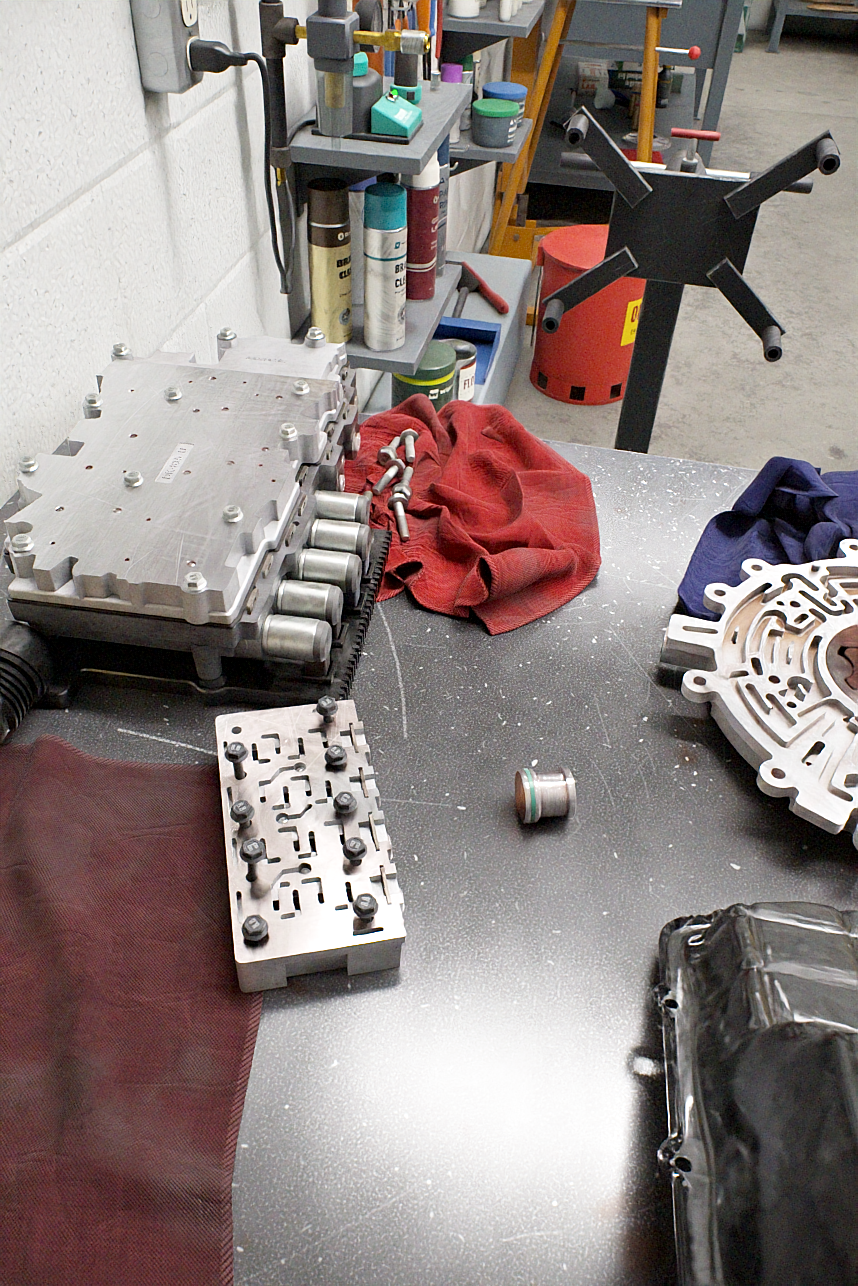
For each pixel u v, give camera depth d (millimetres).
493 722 647
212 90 1149
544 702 662
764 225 3751
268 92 996
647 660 695
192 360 821
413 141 1386
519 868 564
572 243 2525
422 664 684
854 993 432
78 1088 456
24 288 853
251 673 651
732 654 663
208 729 634
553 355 2648
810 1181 315
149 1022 490
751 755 604
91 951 506
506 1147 453
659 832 586
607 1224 431
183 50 965
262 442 712
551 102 4103
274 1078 472
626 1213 434
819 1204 306
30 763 592
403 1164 446
